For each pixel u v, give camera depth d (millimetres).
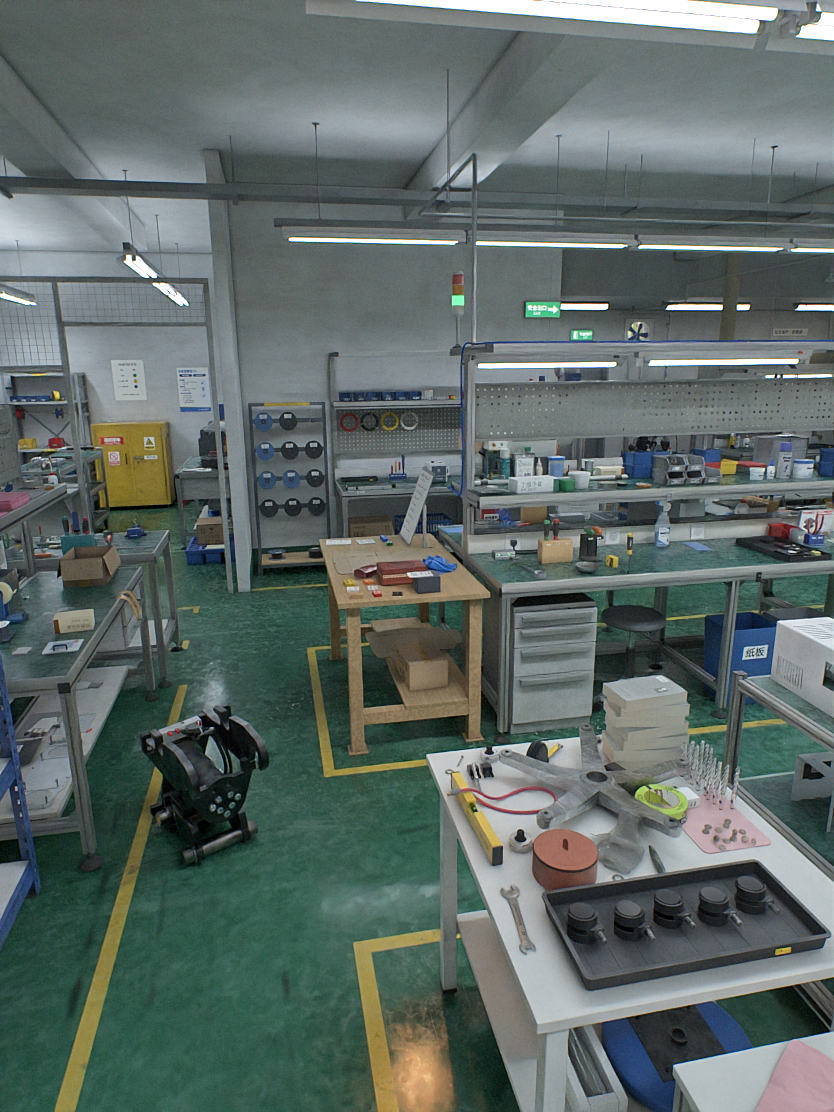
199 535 6858
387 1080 1801
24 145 4100
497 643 3631
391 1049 1883
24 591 3364
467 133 4249
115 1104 1751
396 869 2565
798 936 1286
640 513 4148
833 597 4387
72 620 2811
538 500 3569
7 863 2444
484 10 1741
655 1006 1165
